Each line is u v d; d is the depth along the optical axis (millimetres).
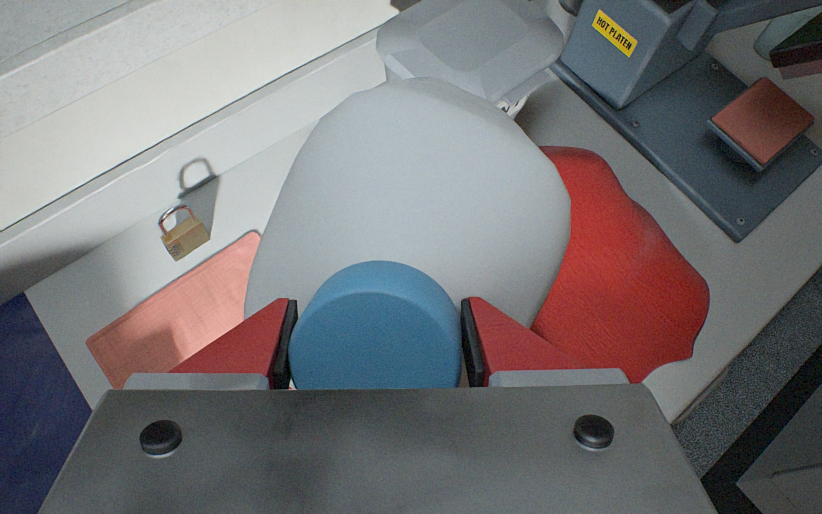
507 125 221
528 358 134
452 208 166
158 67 637
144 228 780
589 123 914
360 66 844
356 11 780
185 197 805
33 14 537
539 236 176
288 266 176
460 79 698
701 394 835
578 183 757
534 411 99
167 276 755
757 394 1690
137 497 82
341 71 824
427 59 707
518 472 88
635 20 780
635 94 891
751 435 1559
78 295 734
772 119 828
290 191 183
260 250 193
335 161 173
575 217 759
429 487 86
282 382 136
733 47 1015
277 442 92
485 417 98
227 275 758
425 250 159
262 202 811
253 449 91
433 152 172
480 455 91
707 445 1616
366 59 840
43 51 520
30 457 649
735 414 1660
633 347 753
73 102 598
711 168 874
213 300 743
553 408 100
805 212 878
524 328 147
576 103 929
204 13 600
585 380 122
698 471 1584
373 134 173
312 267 167
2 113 531
